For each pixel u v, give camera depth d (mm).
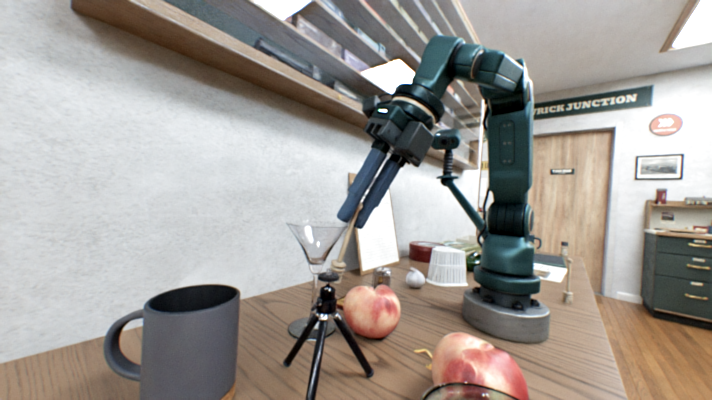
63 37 347
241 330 419
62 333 361
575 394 319
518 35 2423
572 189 3422
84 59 363
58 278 355
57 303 356
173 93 445
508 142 454
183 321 230
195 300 302
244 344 381
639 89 2982
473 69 298
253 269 578
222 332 253
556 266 1064
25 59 324
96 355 336
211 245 506
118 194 398
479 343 289
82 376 298
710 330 2328
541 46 2564
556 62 2822
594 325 520
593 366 380
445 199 1459
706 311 2309
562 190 3487
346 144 794
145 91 416
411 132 292
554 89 3446
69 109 355
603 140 3247
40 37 332
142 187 420
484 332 463
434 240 1367
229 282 538
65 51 349
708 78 2679
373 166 311
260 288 594
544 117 3543
